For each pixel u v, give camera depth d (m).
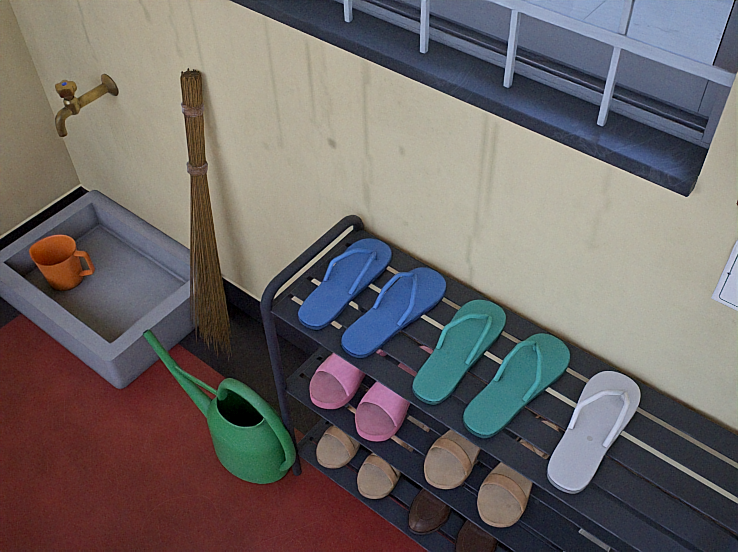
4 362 2.204
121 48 1.849
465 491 1.522
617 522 1.202
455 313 1.477
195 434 2.036
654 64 1.125
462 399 1.353
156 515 1.893
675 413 1.324
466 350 1.402
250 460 1.858
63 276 2.273
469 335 1.424
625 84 1.174
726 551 1.169
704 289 1.178
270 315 1.501
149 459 1.992
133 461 1.990
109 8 1.776
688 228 1.130
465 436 1.306
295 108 1.556
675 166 1.083
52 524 1.886
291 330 2.170
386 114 1.395
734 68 1.012
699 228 1.118
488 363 1.400
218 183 1.945
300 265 1.506
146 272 2.363
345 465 1.966
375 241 1.586
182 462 1.984
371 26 1.338
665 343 1.297
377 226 1.621
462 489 1.525
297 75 1.490
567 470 1.245
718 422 1.330
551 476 1.239
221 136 1.801
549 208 1.280
